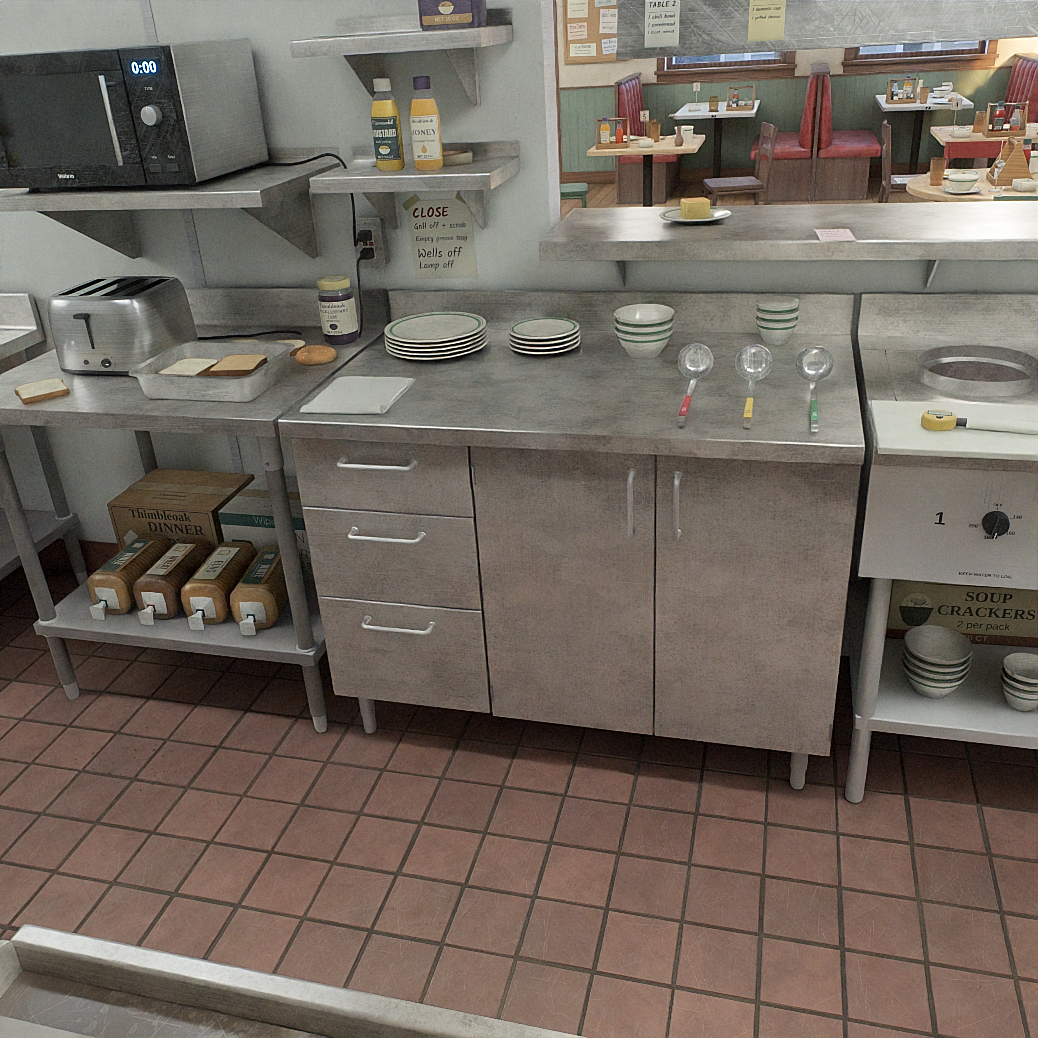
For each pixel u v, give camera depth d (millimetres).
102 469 3221
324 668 2841
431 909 2048
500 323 2609
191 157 2230
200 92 2245
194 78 2220
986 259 2125
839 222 2346
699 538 2001
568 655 2218
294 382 2330
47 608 2642
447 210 2534
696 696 2178
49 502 3347
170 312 2478
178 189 2272
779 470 1891
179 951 1993
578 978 1881
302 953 1970
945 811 2203
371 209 2587
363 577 2269
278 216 2460
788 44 2121
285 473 3040
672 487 1965
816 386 2094
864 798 2254
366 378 2298
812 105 8430
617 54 2216
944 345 2280
